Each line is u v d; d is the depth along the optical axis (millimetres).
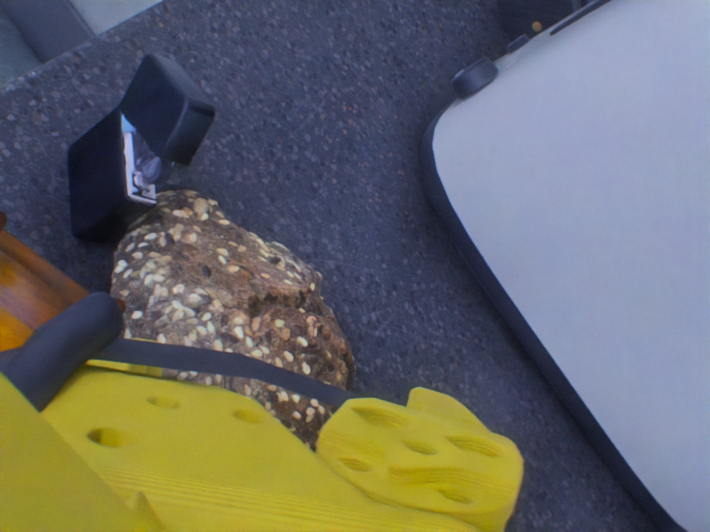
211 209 428
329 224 513
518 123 528
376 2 610
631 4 511
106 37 460
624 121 498
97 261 414
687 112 482
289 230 493
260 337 399
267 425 109
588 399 570
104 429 101
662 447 565
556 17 675
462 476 110
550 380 575
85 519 80
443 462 110
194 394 113
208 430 105
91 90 443
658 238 512
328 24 571
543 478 553
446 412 175
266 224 484
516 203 538
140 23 476
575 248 533
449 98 625
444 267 562
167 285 394
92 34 1471
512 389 563
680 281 517
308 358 410
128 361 116
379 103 576
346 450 112
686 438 556
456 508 104
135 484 93
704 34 472
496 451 118
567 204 525
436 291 550
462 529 97
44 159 414
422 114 600
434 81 621
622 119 498
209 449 101
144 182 390
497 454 118
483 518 106
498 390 555
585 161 513
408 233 552
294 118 524
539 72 530
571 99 511
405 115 588
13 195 399
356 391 484
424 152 568
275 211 491
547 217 533
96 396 107
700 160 488
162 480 94
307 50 551
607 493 587
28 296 307
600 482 586
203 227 418
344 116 551
